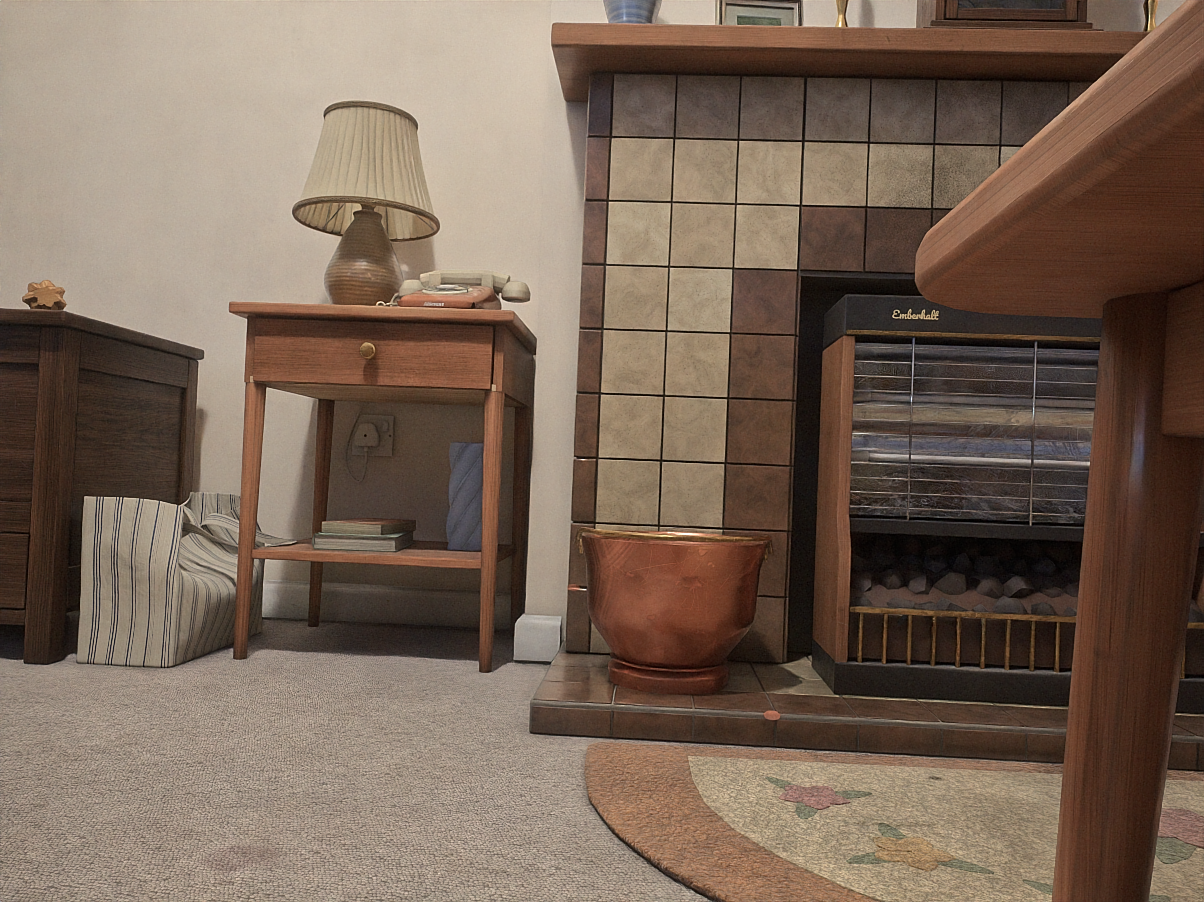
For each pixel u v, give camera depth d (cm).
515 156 194.5
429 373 152.2
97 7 200.0
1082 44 138.2
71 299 198.9
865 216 148.0
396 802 91.9
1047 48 138.5
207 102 198.3
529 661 161.1
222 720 118.1
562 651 150.9
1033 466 134.9
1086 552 33.4
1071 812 33.1
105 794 90.8
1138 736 31.7
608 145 149.9
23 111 200.4
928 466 141.4
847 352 130.5
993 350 129.8
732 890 73.3
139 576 146.9
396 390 158.7
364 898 71.3
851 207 148.1
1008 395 129.5
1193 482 31.4
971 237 27.5
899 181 147.3
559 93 164.0
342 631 184.1
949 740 114.9
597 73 150.7
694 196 149.0
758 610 147.0
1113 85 19.0
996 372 136.9
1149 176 20.2
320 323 153.3
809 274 148.2
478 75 195.3
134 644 146.6
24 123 200.3
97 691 129.9
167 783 94.5
